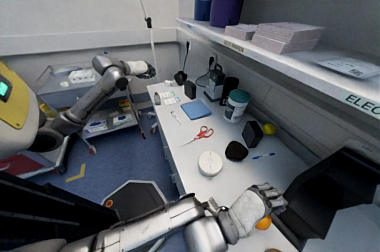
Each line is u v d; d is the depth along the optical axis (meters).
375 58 0.322
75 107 0.456
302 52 0.344
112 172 1.393
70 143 1.645
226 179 0.511
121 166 1.443
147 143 1.672
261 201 0.295
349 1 0.357
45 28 1.077
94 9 1.117
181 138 0.651
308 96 0.483
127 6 1.187
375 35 0.334
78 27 1.150
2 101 0.181
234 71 0.764
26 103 0.227
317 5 0.416
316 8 0.420
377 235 0.399
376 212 0.410
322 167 0.371
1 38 0.983
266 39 0.346
